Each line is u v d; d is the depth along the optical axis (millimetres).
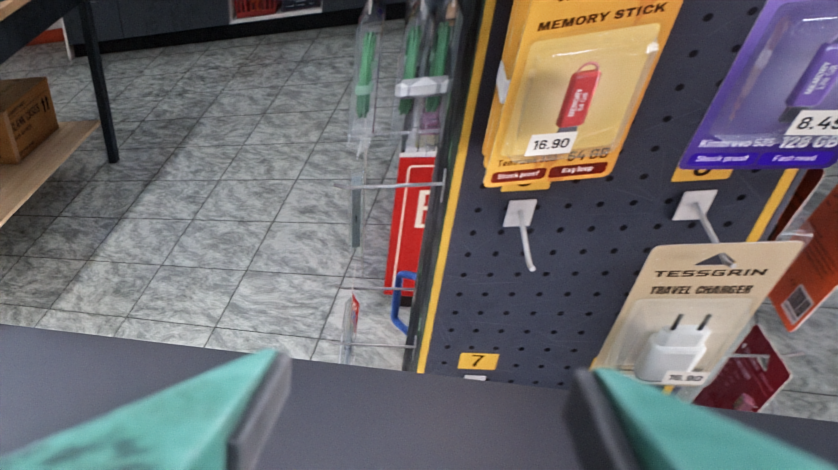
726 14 484
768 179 547
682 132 544
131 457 64
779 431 469
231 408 76
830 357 1502
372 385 597
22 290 2613
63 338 770
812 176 560
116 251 2639
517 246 657
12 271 2741
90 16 2788
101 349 737
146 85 3887
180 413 75
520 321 714
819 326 1567
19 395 717
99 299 2429
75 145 2958
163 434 69
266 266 2307
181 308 2261
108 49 4497
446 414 553
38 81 2968
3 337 803
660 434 62
